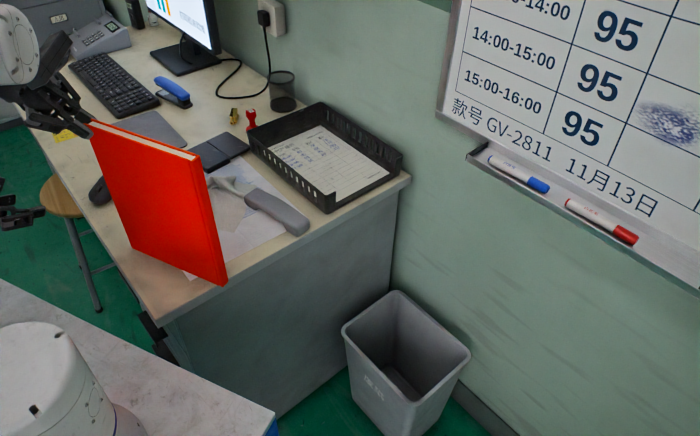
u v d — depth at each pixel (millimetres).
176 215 906
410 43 1103
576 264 1009
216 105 1525
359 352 1333
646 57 724
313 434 1528
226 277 994
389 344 1630
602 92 800
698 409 926
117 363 910
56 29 2491
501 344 1312
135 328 1804
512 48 893
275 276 1147
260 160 1318
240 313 1132
